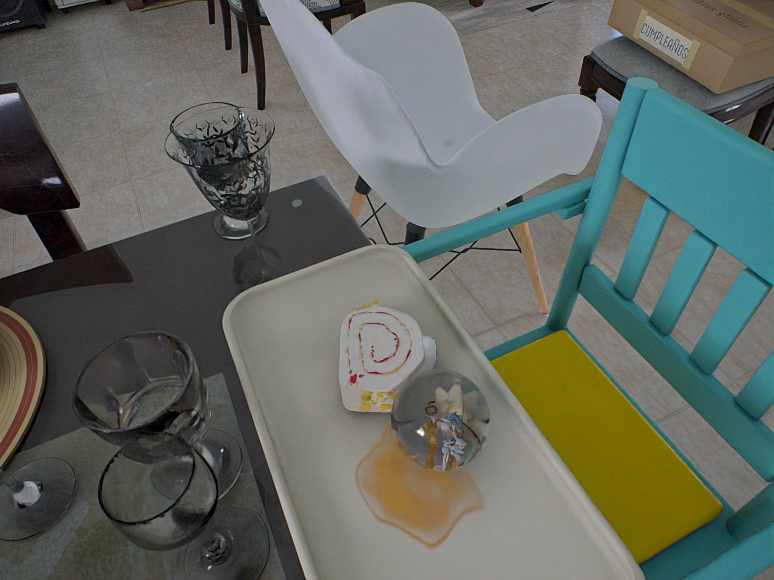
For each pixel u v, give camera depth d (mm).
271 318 522
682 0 1400
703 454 1223
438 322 506
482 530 378
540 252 1693
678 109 494
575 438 655
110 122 2415
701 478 635
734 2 1391
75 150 2272
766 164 435
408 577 360
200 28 3085
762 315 1476
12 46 3074
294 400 458
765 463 534
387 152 867
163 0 3432
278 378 474
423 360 434
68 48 3006
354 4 2150
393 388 416
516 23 2868
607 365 1398
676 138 505
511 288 1598
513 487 397
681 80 1421
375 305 474
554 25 2823
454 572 361
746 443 548
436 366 473
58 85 2699
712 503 594
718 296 1530
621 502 601
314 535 382
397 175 909
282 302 535
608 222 1768
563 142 1020
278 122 2326
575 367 723
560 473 392
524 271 1642
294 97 2468
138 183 2081
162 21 3192
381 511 391
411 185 926
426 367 441
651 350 631
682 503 596
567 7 2970
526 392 702
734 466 1201
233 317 519
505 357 741
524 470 405
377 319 462
